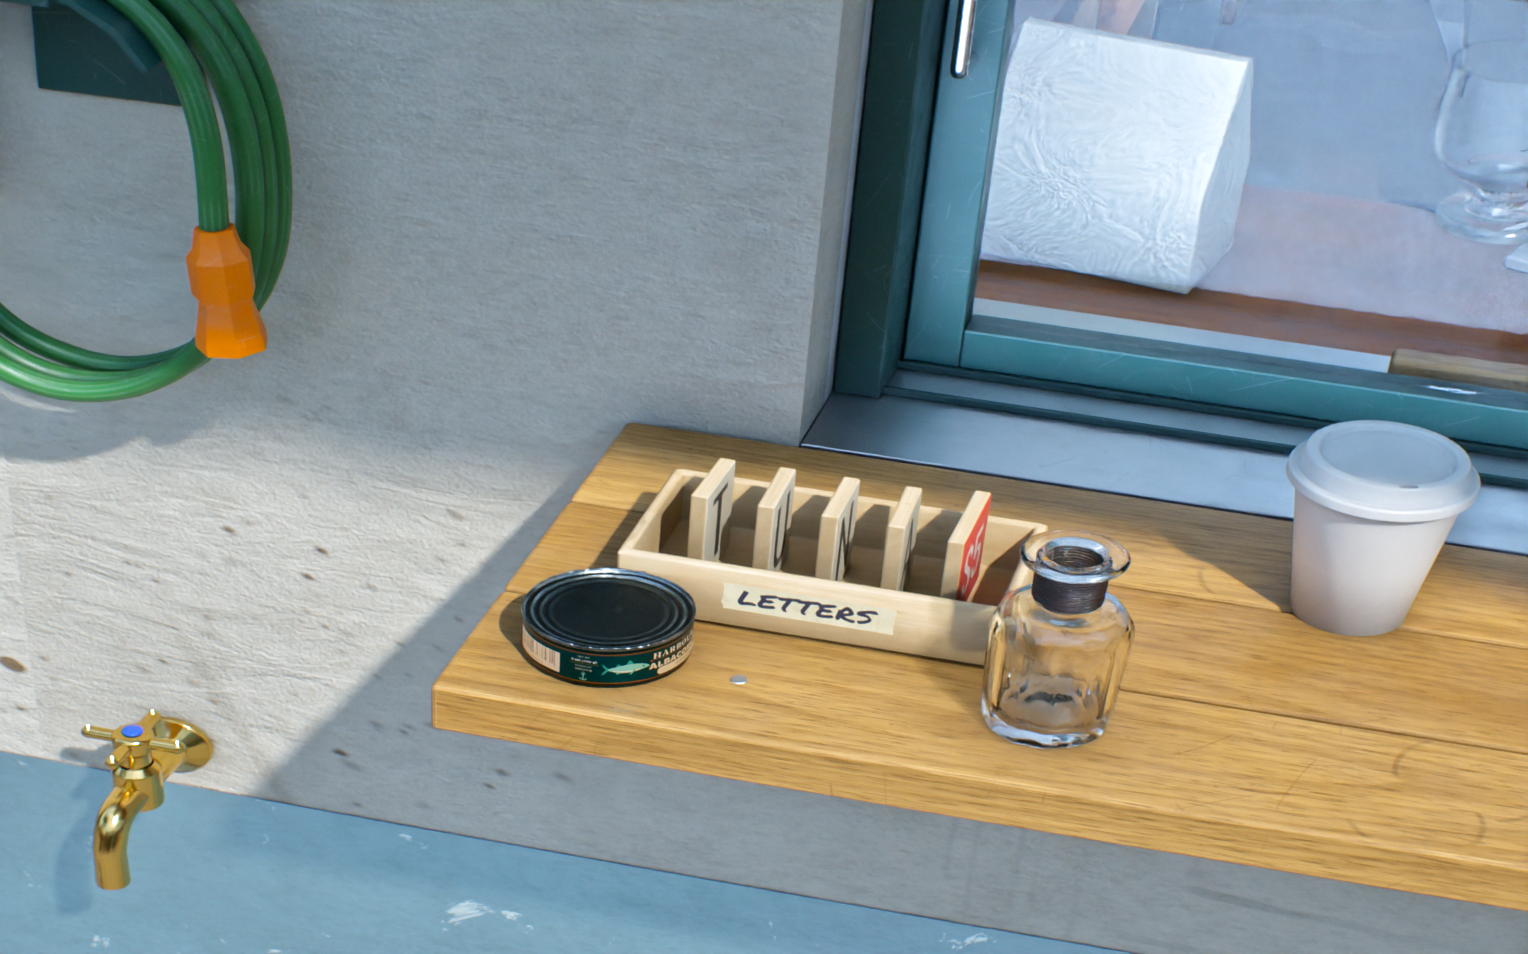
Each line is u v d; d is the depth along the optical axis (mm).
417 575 1853
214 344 1626
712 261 1648
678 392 1712
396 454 1794
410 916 2062
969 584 1543
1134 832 1415
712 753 1448
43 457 1866
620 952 2033
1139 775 1425
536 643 1471
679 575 1517
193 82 1534
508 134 1626
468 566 1838
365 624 1892
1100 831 1420
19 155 1716
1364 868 1395
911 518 1515
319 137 1657
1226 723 1470
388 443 1789
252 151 1592
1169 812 1402
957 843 1890
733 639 1519
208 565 1892
